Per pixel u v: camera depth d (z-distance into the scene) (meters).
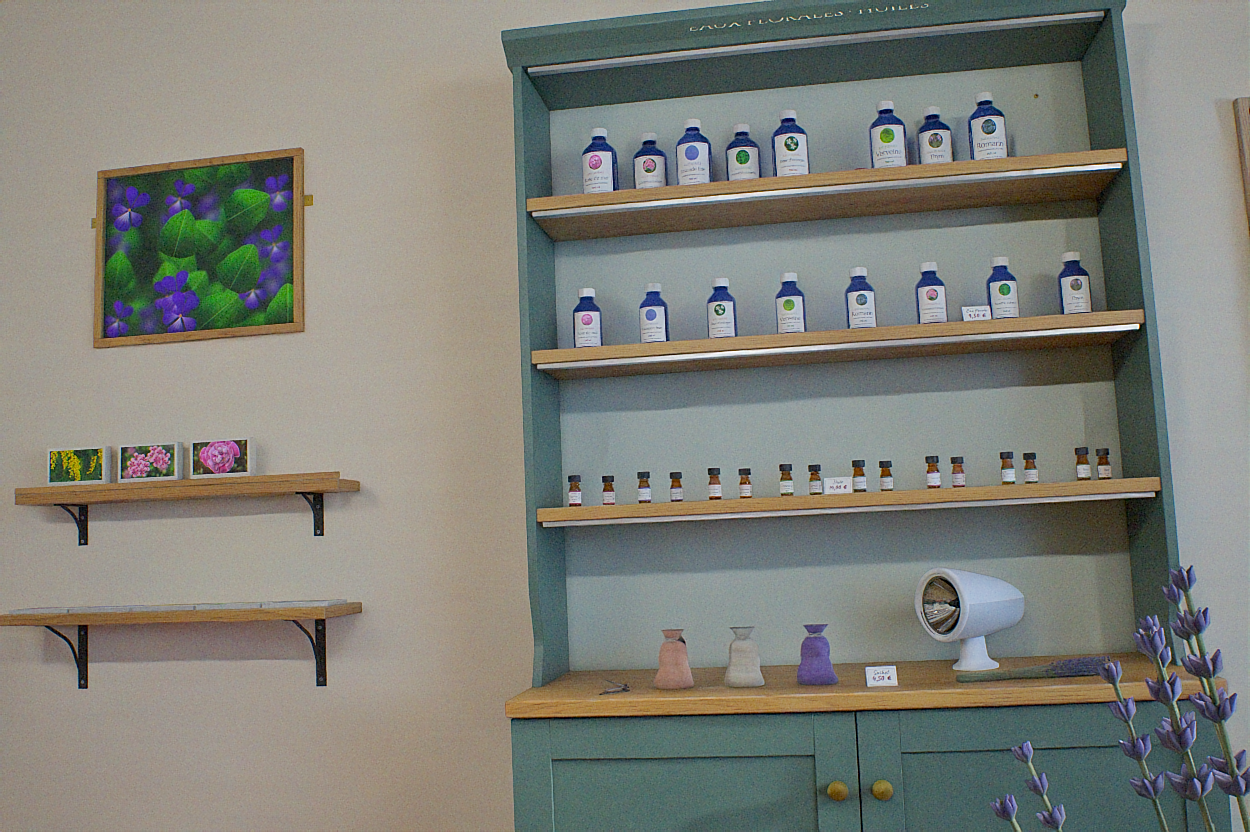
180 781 2.515
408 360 2.540
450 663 2.449
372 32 2.645
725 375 2.405
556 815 1.949
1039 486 2.043
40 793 2.566
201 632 2.546
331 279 2.591
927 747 1.859
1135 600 2.211
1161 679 0.201
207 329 2.620
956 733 1.854
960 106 2.390
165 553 2.581
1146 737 0.256
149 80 2.726
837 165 2.417
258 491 2.434
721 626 2.348
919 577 2.297
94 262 2.694
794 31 2.197
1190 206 2.312
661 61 2.270
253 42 2.692
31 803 2.567
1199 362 2.276
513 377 2.498
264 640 2.520
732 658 2.025
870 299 2.239
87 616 2.379
